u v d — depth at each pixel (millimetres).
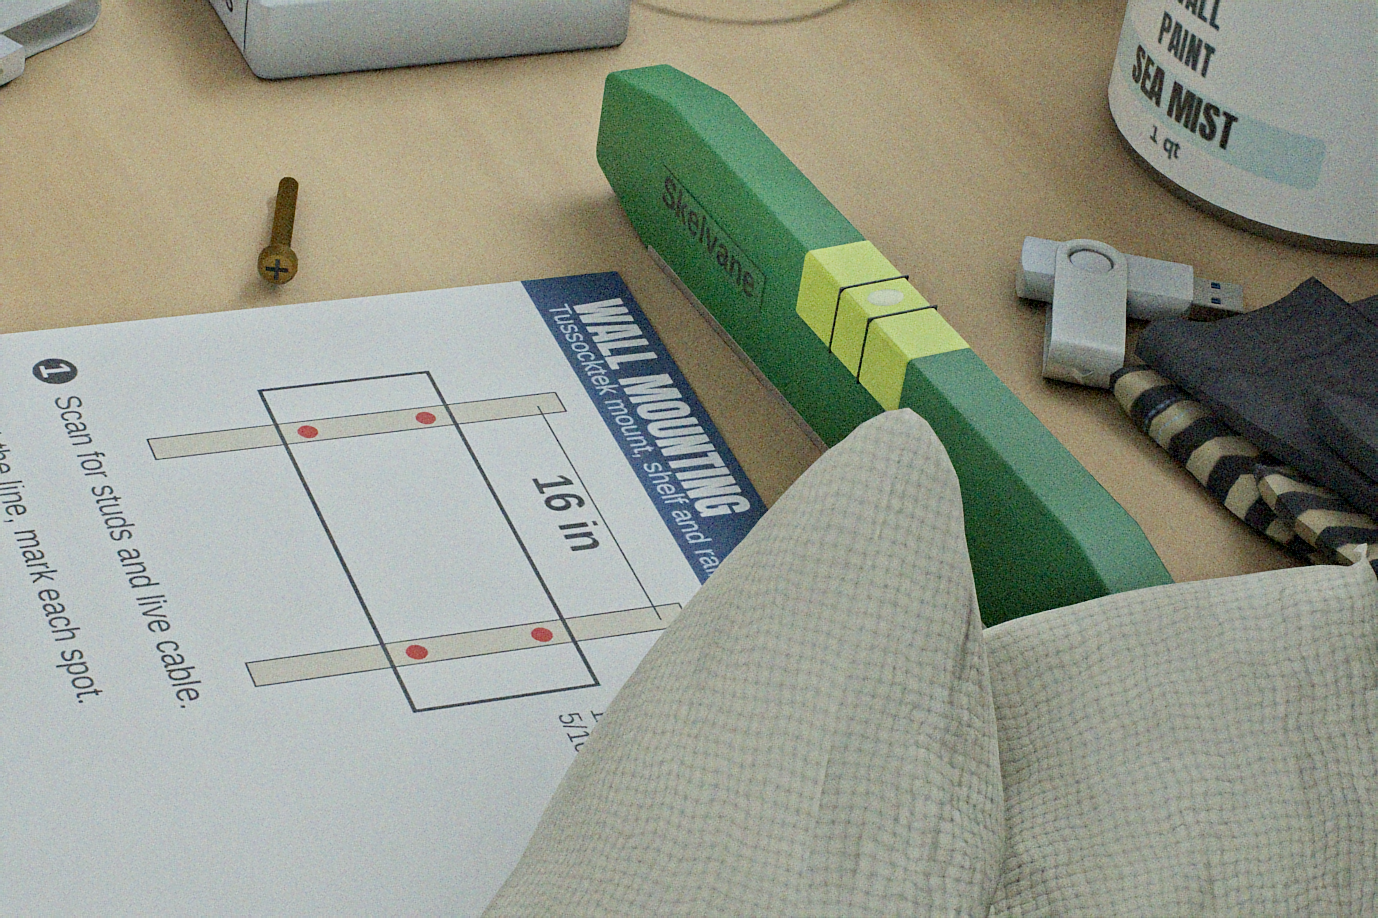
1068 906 676
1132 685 695
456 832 700
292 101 907
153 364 809
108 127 887
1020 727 704
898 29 977
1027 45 979
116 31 923
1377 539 795
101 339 814
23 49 893
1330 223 907
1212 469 821
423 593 757
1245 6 887
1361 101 887
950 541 621
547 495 789
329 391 810
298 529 769
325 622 745
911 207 905
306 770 709
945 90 954
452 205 879
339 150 892
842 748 609
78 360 807
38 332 813
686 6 972
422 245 863
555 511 785
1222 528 813
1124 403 838
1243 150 904
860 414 799
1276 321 869
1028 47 978
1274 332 865
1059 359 845
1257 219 911
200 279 840
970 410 765
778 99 939
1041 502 743
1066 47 981
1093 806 687
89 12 922
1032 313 874
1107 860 680
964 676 623
